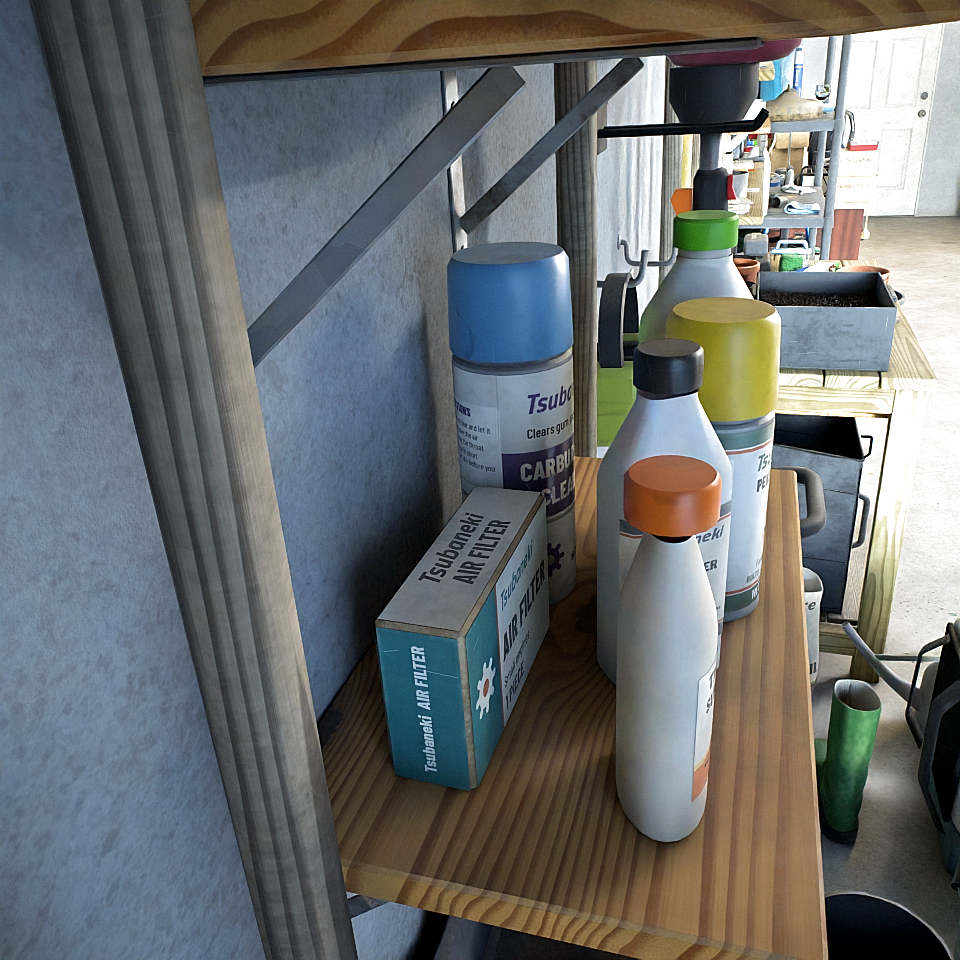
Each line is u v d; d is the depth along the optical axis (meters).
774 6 0.184
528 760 0.397
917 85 7.871
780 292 2.328
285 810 0.258
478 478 0.479
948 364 4.559
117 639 0.287
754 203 2.122
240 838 0.267
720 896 0.327
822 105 3.482
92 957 0.286
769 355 0.424
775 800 0.367
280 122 0.361
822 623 2.601
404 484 0.526
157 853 0.316
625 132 1.027
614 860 0.344
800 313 2.001
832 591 2.327
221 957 0.363
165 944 0.325
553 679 0.447
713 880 0.333
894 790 2.008
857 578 2.504
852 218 5.210
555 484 0.479
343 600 0.454
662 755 0.329
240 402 0.210
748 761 0.388
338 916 0.289
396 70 0.258
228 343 0.203
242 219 0.339
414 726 0.373
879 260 6.779
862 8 0.179
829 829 1.881
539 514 0.443
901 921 1.482
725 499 0.399
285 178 0.368
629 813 0.357
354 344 0.445
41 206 0.243
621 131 1.028
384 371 0.484
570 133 0.536
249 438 0.214
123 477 0.284
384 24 0.208
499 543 0.407
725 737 0.402
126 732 0.295
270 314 0.320
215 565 0.220
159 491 0.214
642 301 1.632
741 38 0.230
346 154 0.421
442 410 0.583
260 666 0.236
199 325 0.196
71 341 0.258
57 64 0.173
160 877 0.319
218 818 0.353
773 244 5.401
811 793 0.369
